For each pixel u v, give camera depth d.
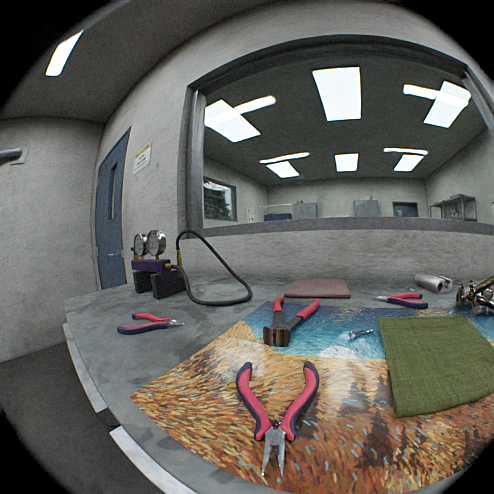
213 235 0.812
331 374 0.148
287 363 0.178
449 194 2.569
